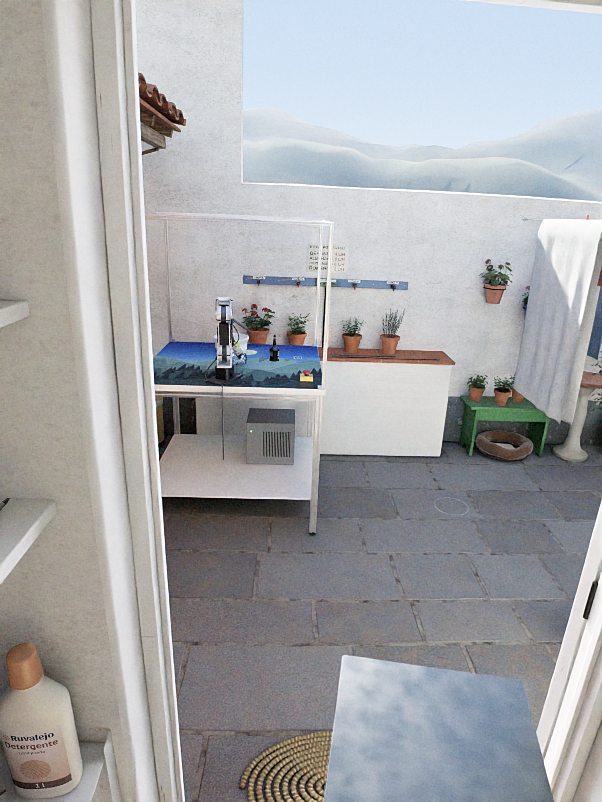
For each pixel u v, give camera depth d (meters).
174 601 2.489
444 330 4.138
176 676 2.076
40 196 0.583
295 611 2.463
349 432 4.062
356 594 2.595
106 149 0.670
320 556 2.877
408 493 3.588
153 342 4.088
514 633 2.376
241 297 3.996
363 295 4.026
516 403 4.175
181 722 1.884
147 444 0.845
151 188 3.708
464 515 3.345
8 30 0.526
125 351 0.761
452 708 0.810
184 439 3.724
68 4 0.557
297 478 3.241
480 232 3.896
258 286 3.972
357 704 0.812
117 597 0.801
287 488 3.117
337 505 3.400
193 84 3.496
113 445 0.772
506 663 2.206
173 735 1.071
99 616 0.784
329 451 4.111
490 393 4.334
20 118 0.555
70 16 0.564
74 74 0.584
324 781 1.692
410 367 3.902
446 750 0.743
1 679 0.821
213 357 3.266
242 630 2.334
